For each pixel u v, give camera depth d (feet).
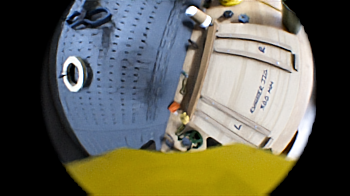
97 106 0.703
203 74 0.828
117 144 1.043
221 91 0.745
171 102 1.451
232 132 0.582
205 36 0.882
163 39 0.924
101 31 0.456
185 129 1.204
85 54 0.429
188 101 1.059
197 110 0.975
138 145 1.369
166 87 1.268
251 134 0.448
